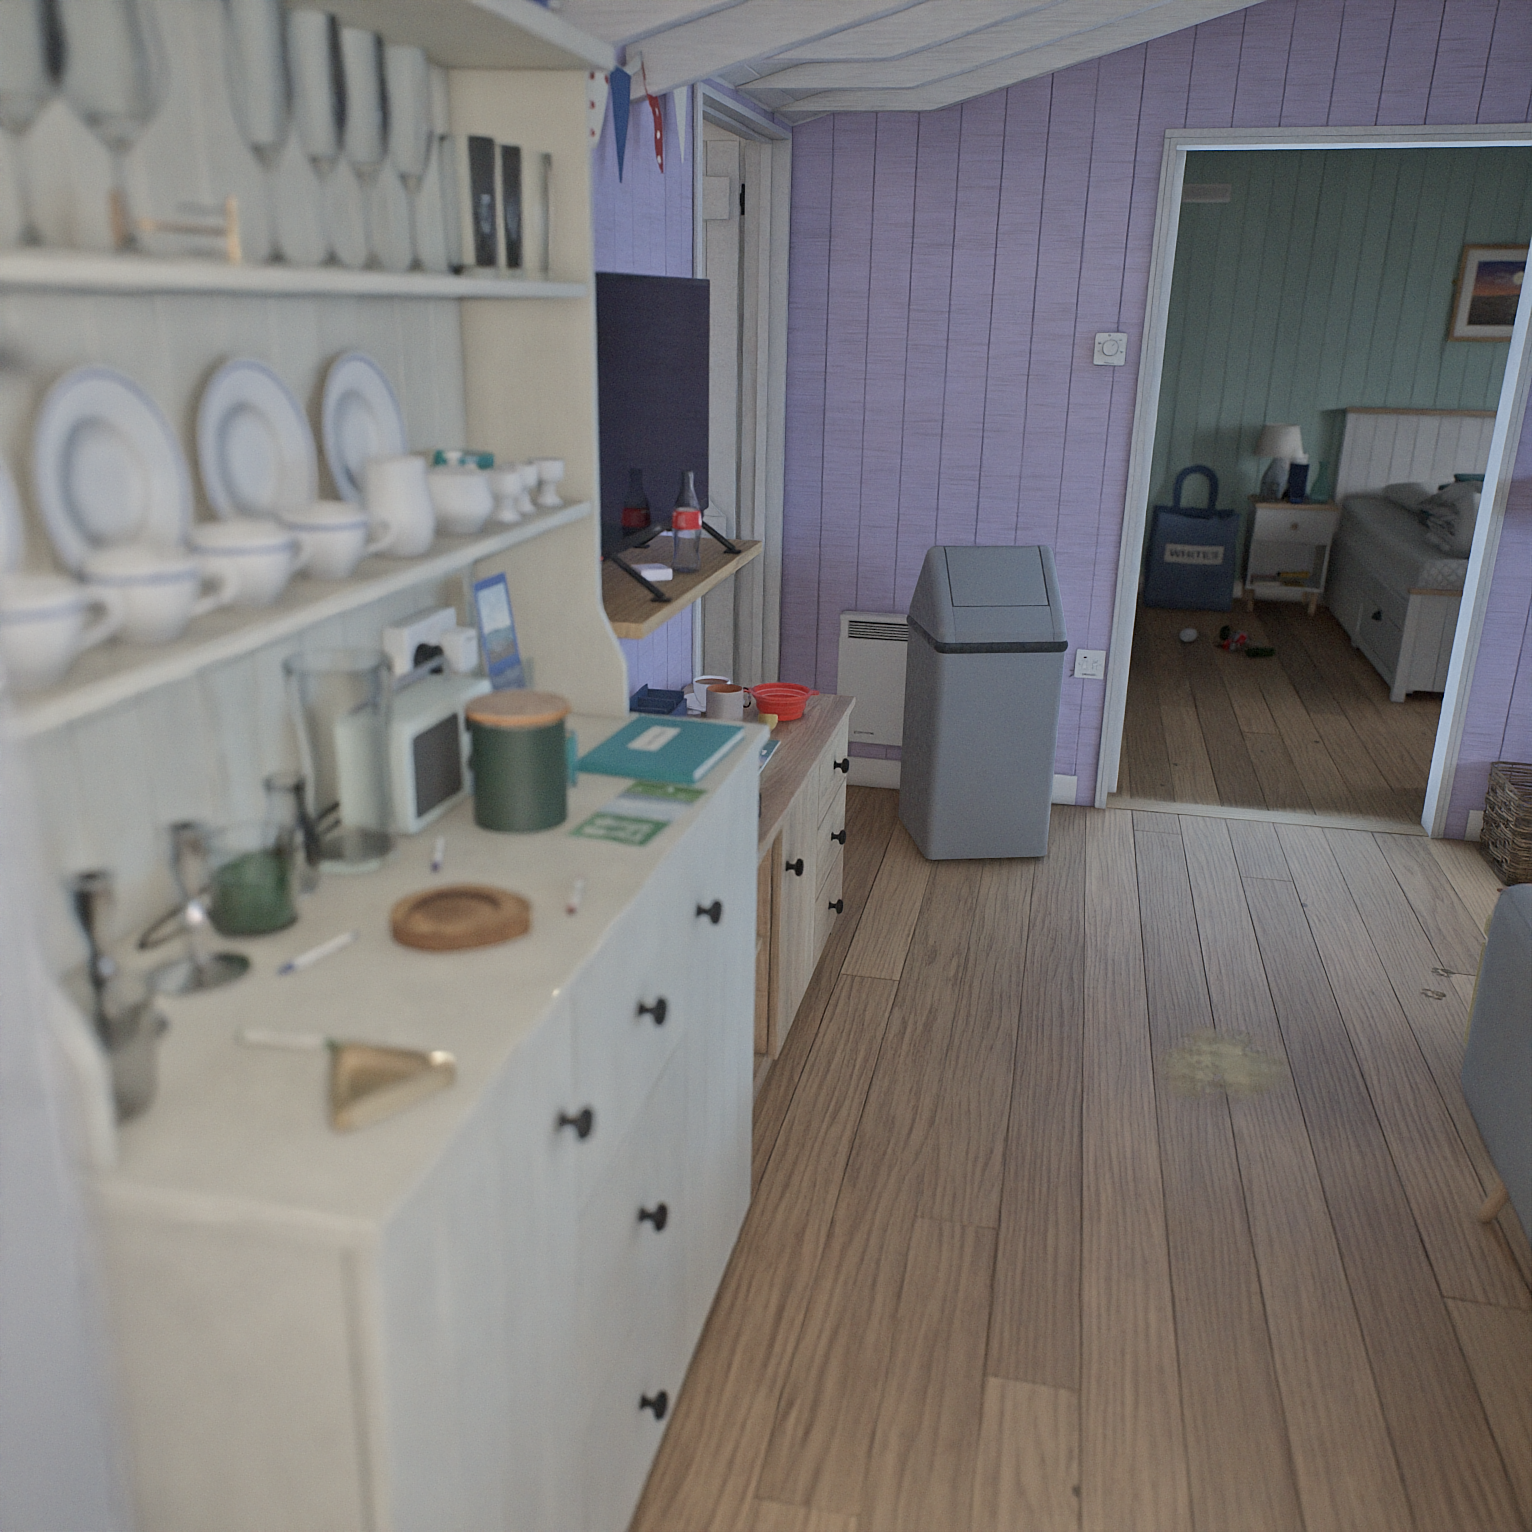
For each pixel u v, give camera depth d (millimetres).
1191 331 7195
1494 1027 2217
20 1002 387
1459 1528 1810
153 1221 978
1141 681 5818
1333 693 5697
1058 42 3474
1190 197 7004
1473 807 4111
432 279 1435
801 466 4219
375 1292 959
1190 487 7424
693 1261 1910
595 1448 1520
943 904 3613
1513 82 3558
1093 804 4347
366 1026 1176
